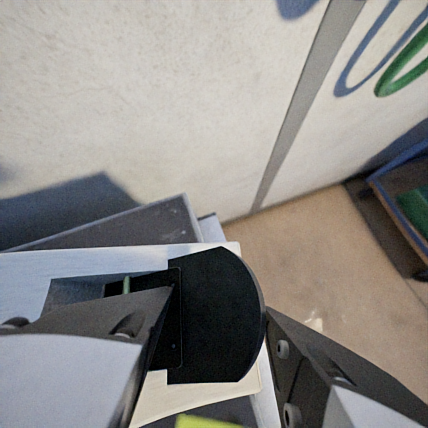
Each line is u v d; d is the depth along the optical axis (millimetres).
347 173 1234
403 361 1126
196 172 626
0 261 119
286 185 1042
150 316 81
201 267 124
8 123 331
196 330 112
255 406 253
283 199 1268
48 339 57
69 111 335
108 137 403
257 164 720
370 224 1319
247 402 250
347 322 1168
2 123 330
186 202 326
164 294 109
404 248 1275
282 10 315
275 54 368
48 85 298
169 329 116
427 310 1186
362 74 499
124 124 389
